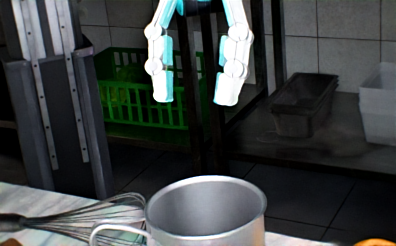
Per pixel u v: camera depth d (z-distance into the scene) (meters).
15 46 1.263
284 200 2.548
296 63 3.002
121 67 3.201
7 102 3.171
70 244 0.767
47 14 1.253
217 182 0.638
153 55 0.612
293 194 2.581
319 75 2.728
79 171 1.373
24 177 2.919
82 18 3.411
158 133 2.700
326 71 2.952
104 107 2.946
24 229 0.779
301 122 2.501
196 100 2.488
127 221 0.598
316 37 2.915
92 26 3.425
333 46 2.894
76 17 1.289
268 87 3.109
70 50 1.292
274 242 0.733
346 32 2.846
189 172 2.818
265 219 2.442
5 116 3.016
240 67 0.581
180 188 0.636
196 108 2.494
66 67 1.295
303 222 2.402
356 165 2.313
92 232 0.585
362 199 2.502
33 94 1.289
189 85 2.465
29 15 1.245
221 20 3.086
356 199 2.506
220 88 0.585
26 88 1.282
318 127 2.585
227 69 0.583
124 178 2.824
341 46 2.878
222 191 0.641
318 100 2.493
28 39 1.250
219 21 3.093
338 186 2.603
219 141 2.499
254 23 2.929
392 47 2.783
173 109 2.681
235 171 2.788
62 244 0.769
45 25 1.258
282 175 2.721
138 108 2.750
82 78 1.313
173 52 3.047
